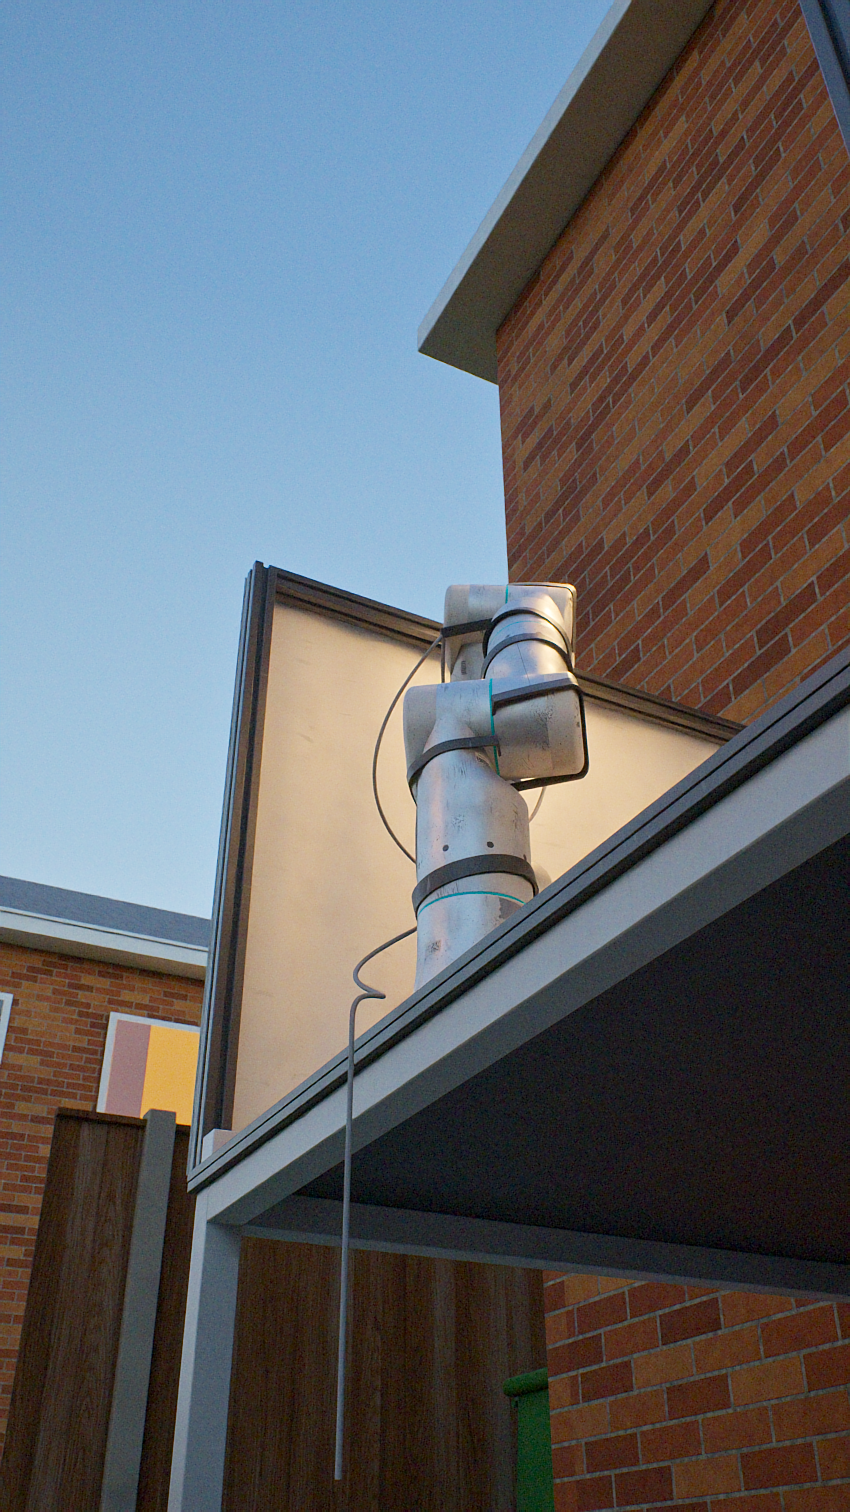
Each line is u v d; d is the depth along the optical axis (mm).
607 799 2402
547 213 5015
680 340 3976
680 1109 1398
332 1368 4443
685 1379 2771
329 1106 1329
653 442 3966
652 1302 2934
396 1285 4702
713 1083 1331
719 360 3733
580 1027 1200
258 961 1867
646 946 949
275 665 2170
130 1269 4255
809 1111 1410
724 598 3398
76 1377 4051
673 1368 2814
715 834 862
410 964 2002
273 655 2180
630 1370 2943
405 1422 4469
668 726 2562
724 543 3465
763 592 3247
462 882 1322
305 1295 4521
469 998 1115
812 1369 2460
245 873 1878
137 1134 4527
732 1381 2643
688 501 3689
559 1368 3190
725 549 3453
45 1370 4024
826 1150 1529
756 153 3845
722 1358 2686
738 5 4197
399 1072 1202
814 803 785
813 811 793
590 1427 3021
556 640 1632
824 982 1122
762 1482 2501
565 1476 3059
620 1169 1582
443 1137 1467
